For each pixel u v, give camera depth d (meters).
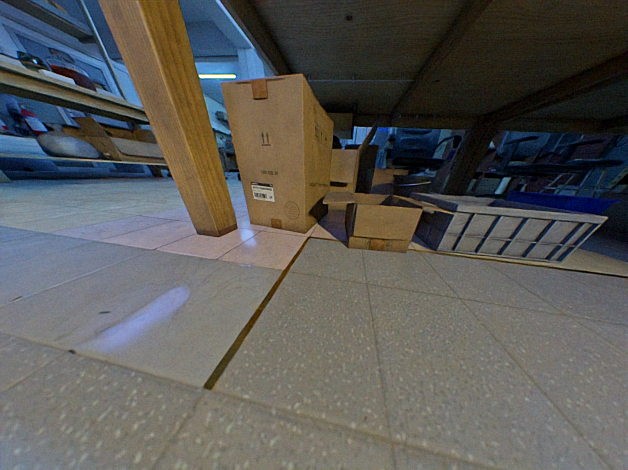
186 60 0.310
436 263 0.396
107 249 0.353
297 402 0.140
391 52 0.669
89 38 1.543
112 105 1.390
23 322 0.189
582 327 0.240
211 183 0.400
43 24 2.385
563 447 0.126
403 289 0.294
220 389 0.145
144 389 0.141
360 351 0.185
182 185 0.381
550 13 0.478
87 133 1.464
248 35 0.534
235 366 0.162
